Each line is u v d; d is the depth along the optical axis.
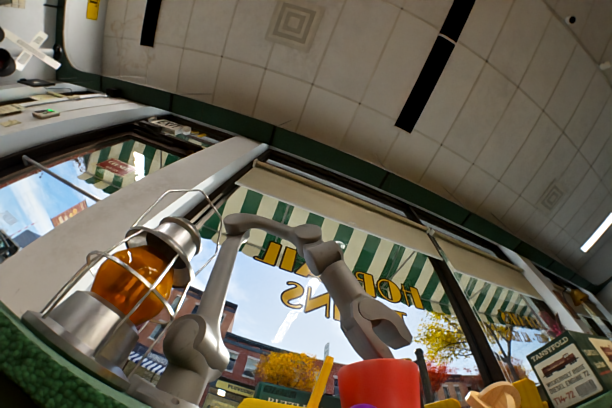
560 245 2.820
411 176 2.604
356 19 1.767
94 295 0.147
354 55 1.971
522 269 1.907
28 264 0.312
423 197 1.930
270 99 2.318
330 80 2.142
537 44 1.468
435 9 1.575
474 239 2.411
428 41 1.770
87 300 0.136
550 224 2.635
